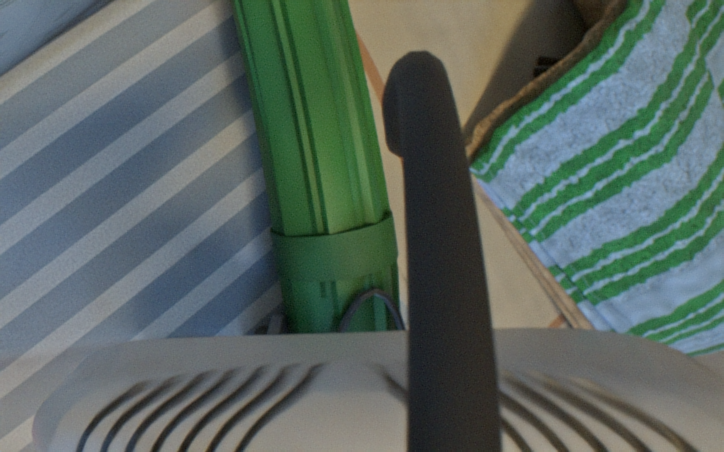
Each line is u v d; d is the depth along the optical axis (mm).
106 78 230
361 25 253
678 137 226
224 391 69
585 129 234
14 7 524
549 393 51
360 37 253
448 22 264
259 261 251
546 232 263
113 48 230
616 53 219
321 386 64
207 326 248
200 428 69
